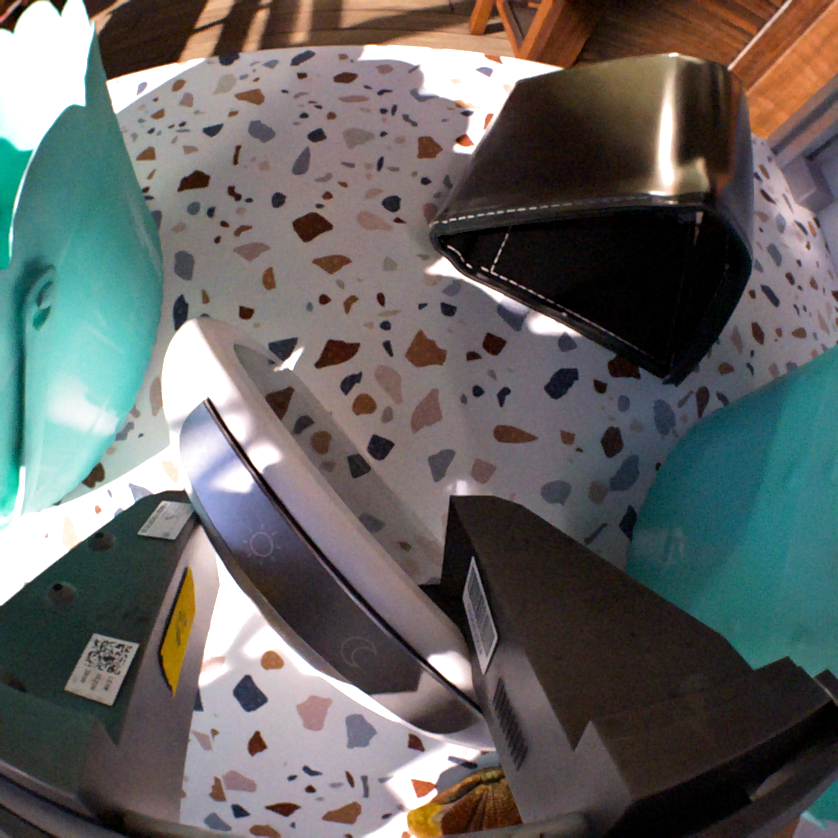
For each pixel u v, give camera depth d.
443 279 0.201
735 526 0.129
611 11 0.613
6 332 0.074
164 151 0.192
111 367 0.140
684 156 0.123
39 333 0.084
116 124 0.104
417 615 0.092
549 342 0.204
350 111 0.209
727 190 0.114
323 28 1.202
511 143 0.175
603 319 0.201
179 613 0.075
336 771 0.161
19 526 0.154
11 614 0.053
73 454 0.140
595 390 0.204
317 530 0.090
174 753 0.058
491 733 0.078
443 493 0.187
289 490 0.091
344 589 0.088
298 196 0.198
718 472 0.152
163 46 1.112
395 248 0.200
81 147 0.078
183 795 0.146
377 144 0.208
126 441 0.170
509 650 0.074
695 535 0.149
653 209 0.123
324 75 0.212
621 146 0.138
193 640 0.083
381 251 0.199
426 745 0.169
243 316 0.186
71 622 0.057
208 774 0.151
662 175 0.123
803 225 0.256
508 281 0.197
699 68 0.136
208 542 0.103
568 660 0.066
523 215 0.152
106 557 0.075
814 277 0.248
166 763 0.053
